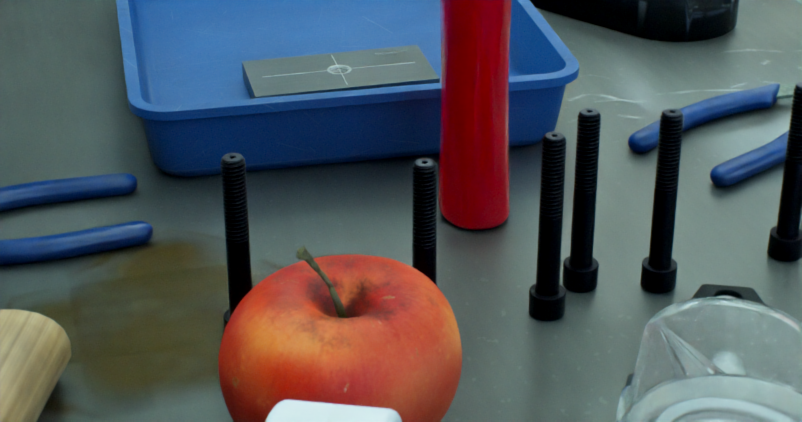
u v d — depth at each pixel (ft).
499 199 1.880
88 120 2.190
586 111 1.680
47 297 1.765
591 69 2.336
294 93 2.171
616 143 2.109
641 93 2.256
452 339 1.426
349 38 2.438
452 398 1.450
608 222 1.911
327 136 2.016
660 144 1.690
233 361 1.402
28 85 2.301
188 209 1.950
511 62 2.300
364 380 1.359
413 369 1.378
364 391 1.360
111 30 2.495
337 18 2.515
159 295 1.762
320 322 1.383
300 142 2.013
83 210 1.950
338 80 2.208
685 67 2.340
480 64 1.794
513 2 2.295
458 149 1.851
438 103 2.020
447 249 1.854
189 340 1.679
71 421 1.553
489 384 1.604
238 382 1.396
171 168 2.003
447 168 1.878
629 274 1.799
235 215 1.599
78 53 2.410
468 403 1.574
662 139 1.687
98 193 1.965
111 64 2.370
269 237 1.884
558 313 1.707
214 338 1.682
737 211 1.933
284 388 1.365
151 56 2.375
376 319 1.389
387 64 2.258
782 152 2.032
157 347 1.668
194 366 1.635
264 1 2.588
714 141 2.111
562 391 1.591
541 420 1.547
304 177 2.026
